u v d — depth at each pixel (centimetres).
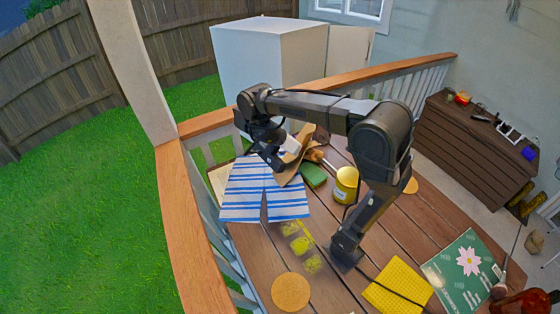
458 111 132.8
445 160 151.7
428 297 37.7
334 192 61.6
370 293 41.2
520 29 85.2
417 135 170.8
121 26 34.9
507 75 110.7
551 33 63.3
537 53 80.2
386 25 197.8
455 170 145.1
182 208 41.9
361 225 34.2
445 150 148.9
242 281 80.4
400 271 43.9
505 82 114.4
